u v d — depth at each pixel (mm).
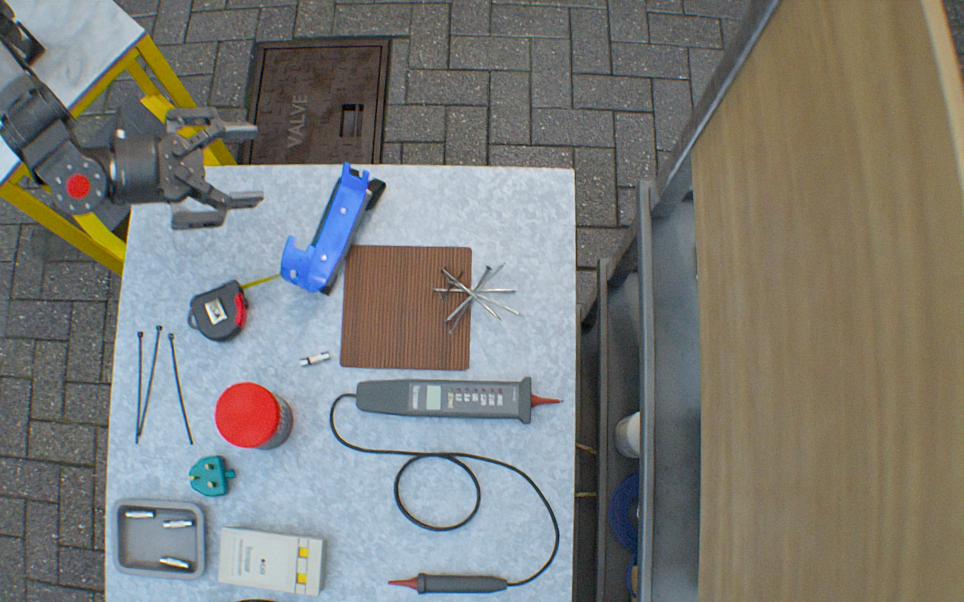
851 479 409
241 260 1049
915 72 338
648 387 931
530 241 1055
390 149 1936
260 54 1995
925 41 325
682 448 941
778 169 541
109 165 793
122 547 956
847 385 424
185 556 963
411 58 1990
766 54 556
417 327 1027
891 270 373
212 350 1023
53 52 1129
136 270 1046
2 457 1772
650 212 977
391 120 1953
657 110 1963
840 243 438
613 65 1990
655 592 905
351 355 1019
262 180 1072
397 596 960
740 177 630
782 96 527
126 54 1140
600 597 1212
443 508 984
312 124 1953
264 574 924
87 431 1788
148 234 1056
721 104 679
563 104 1965
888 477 365
